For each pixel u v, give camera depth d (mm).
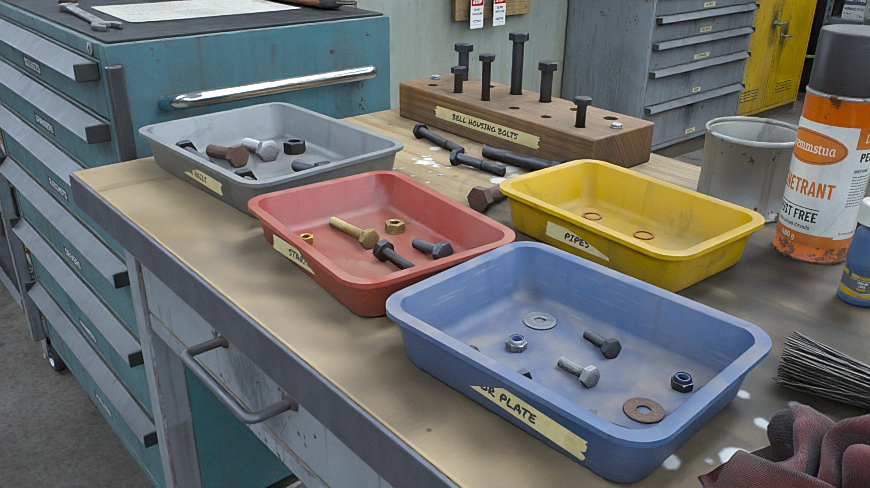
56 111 1144
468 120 1007
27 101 1362
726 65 3753
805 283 649
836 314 601
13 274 2077
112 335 1250
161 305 871
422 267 578
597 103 3566
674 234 728
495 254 589
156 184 847
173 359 966
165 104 1022
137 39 1005
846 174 647
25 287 1717
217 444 1303
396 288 577
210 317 644
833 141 639
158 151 871
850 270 610
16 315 2271
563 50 3637
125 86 1002
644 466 412
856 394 477
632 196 765
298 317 586
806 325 585
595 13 3440
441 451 447
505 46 3375
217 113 951
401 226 721
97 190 828
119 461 1697
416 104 1083
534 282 608
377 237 691
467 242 682
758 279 654
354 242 704
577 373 504
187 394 997
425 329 486
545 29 3508
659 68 3385
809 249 681
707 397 424
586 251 666
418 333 486
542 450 449
